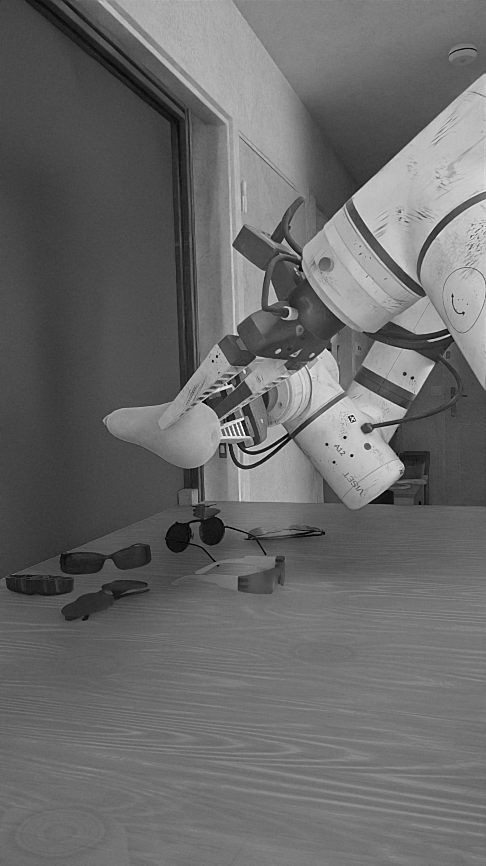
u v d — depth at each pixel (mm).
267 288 558
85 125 1322
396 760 523
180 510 1638
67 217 1260
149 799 483
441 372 5828
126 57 1404
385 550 1181
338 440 954
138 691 657
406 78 3092
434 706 608
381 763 519
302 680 670
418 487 4878
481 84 496
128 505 1468
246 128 2542
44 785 504
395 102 3353
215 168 2374
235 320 2397
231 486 2415
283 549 1212
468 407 5771
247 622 841
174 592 975
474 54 2802
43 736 577
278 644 766
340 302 557
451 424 5824
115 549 1254
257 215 2670
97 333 1355
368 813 459
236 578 932
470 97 497
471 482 5804
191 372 1716
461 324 466
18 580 975
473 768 508
